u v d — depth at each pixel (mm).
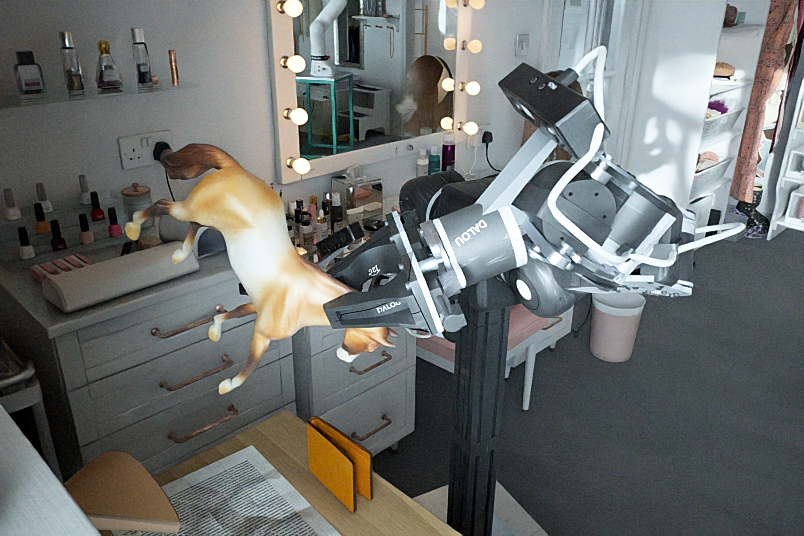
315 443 882
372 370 2020
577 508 2090
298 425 1008
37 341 1412
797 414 2556
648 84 3655
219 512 843
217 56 1866
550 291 823
